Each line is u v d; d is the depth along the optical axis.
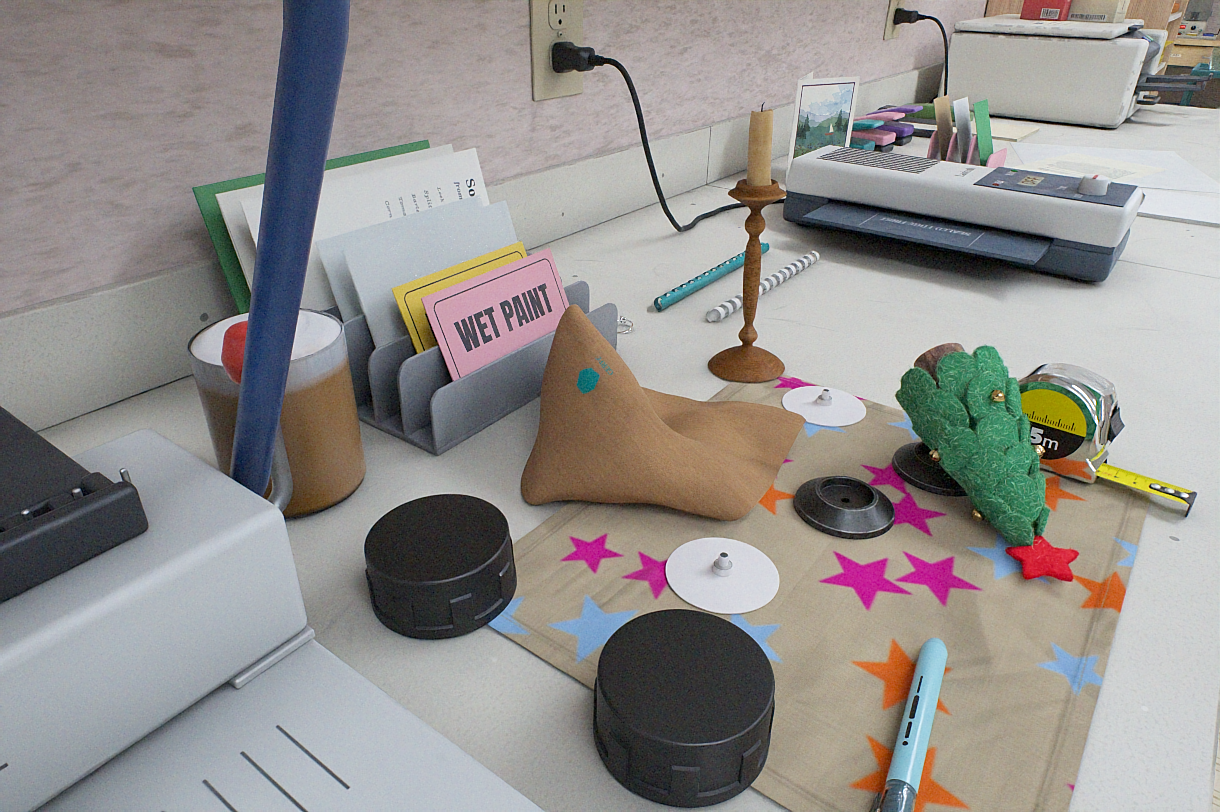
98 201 0.531
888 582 0.410
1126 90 1.507
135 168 0.543
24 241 0.504
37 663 0.223
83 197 0.523
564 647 0.368
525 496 0.467
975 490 0.441
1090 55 1.519
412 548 0.378
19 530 0.233
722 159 1.151
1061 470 0.492
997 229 0.838
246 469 0.308
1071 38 1.532
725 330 0.690
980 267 0.841
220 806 0.245
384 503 0.466
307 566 0.417
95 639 0.235
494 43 0.763
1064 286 0.794
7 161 0.484
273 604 0.285
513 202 0.828
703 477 0.440
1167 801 0.306
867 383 0.606
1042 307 0.745
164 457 0.302
